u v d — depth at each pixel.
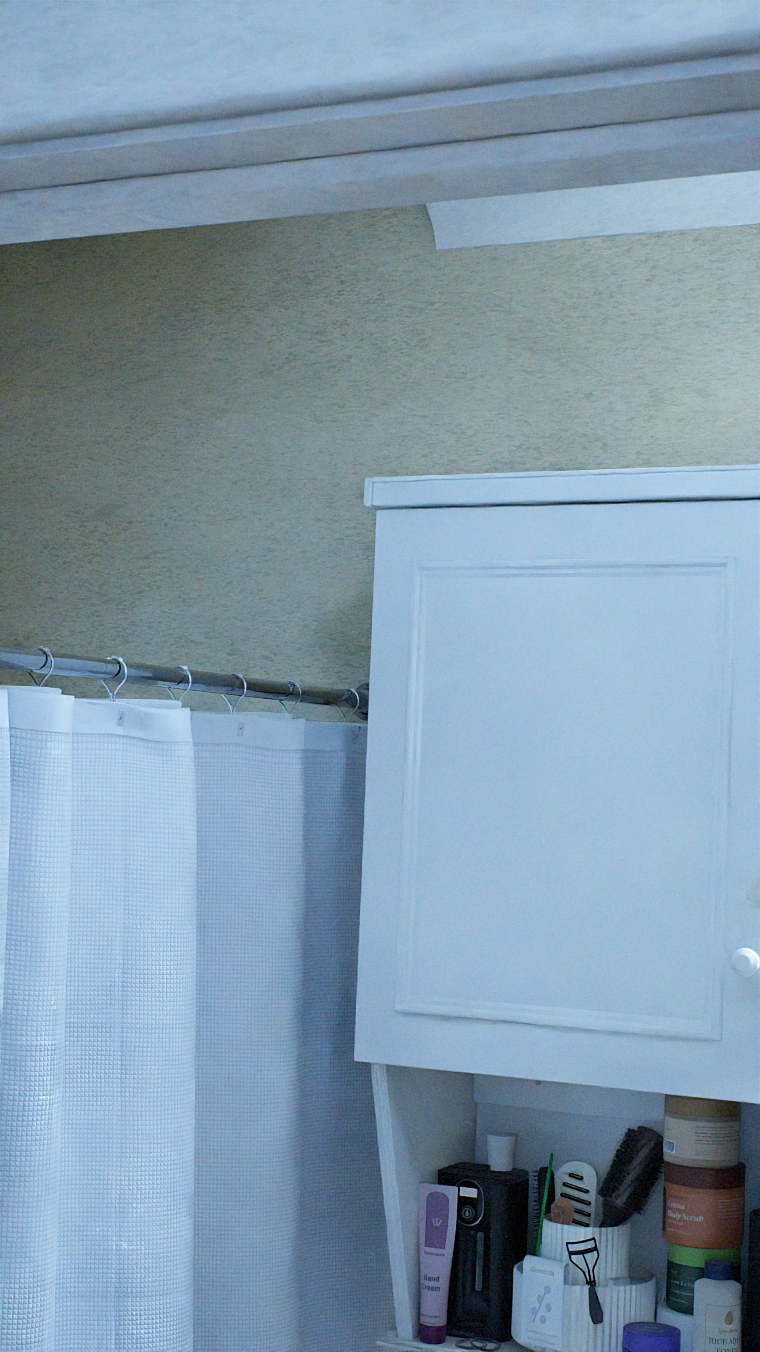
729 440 2.828
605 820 2.539
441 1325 2.731
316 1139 2.895
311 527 3.104
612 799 2.537
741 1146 2.751
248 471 3.158
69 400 3.312
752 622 2.479
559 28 0.791
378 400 3.068
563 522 2.594
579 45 0.788
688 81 0.787
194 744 2.678
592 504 2.580
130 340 3.268
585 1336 2.640
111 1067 2.424
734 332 2.835
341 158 0.892
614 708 2.543
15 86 0.904
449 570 2.653
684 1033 2.474
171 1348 2.433
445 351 3.025
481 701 2.622
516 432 2.967
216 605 3.167
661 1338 2.592
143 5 0.877
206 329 3.208
